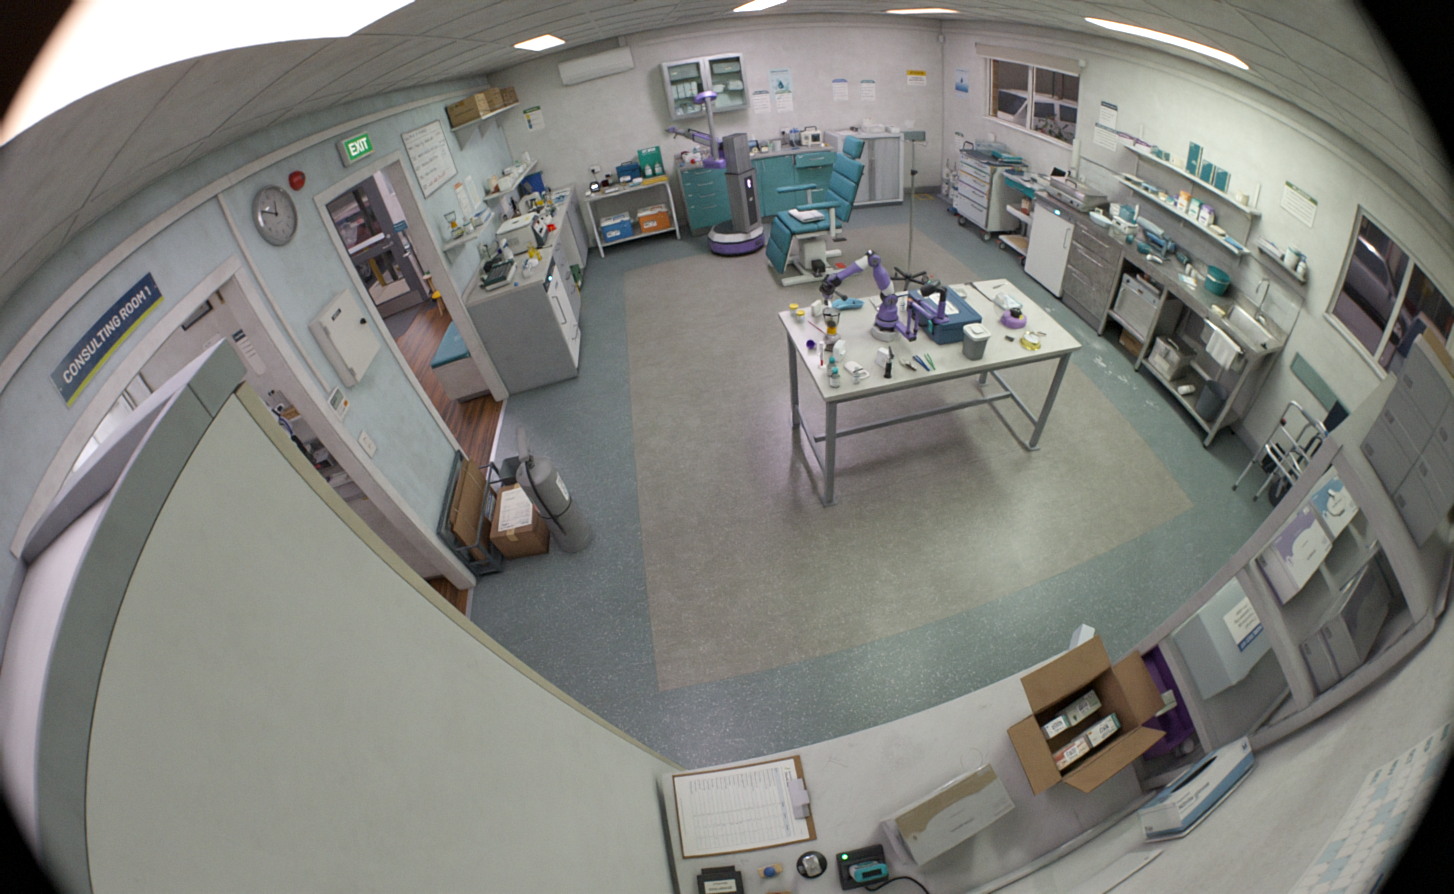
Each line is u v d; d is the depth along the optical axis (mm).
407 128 2386
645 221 5349
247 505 235
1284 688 536
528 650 2292
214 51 288
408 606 409
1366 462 264
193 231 839
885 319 2211
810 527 2575
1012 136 4033
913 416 2773
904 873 801
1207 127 1688
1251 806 270
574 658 2239
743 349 3754
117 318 561
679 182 5424
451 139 3124
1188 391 2516
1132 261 2668
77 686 59
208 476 201
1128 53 2009
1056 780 752
